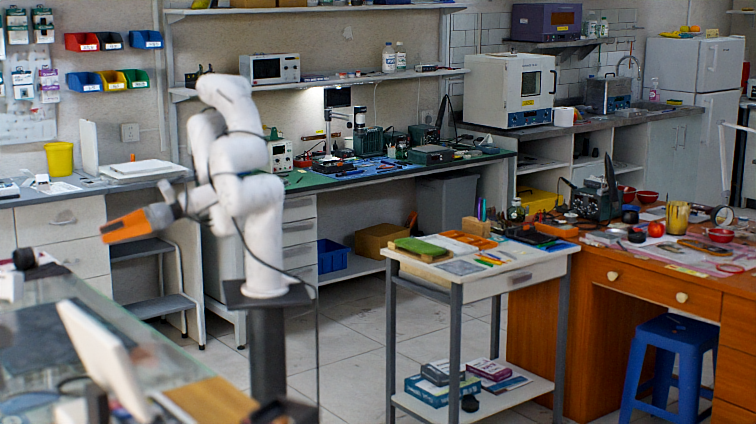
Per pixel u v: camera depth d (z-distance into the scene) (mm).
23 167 4115
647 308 3691
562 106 6059
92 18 4173
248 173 4579
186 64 4504
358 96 5196
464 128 5550
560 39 5703
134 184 3946
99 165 4332
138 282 4580
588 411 3580
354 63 5133
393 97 5356
